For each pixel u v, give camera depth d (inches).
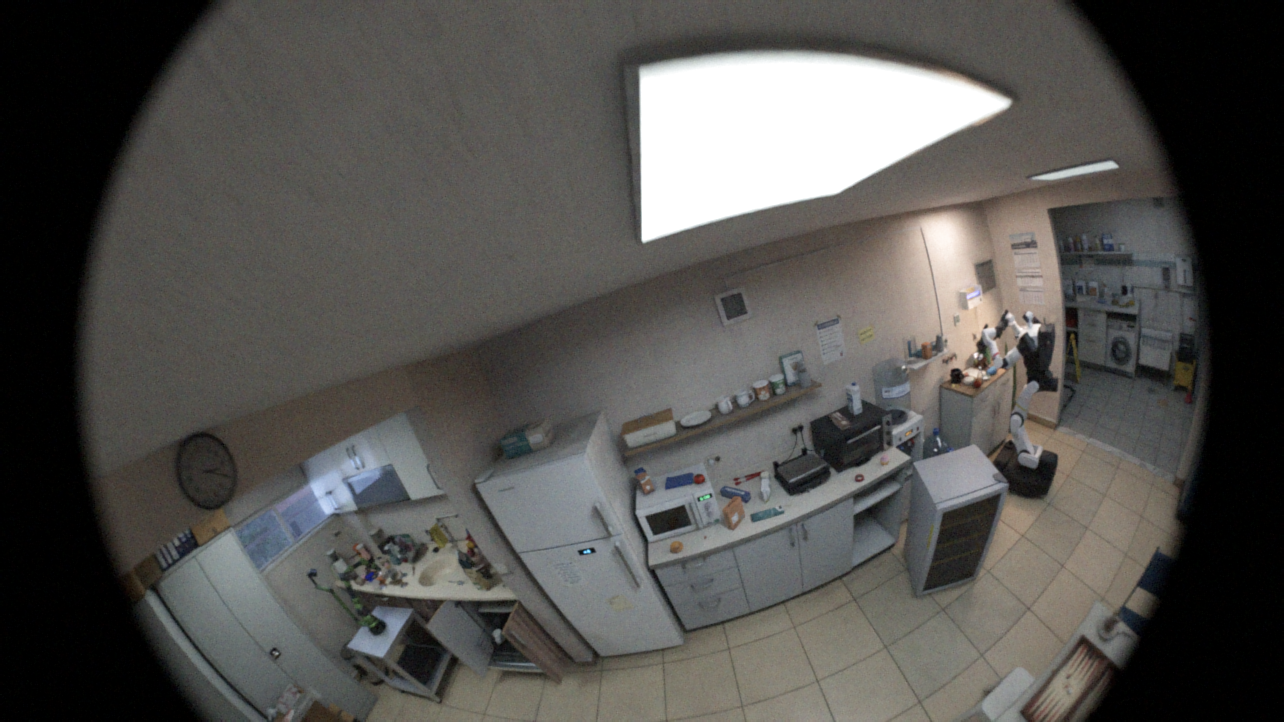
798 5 3.85
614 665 62.44
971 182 30.14
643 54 5.58
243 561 28.02
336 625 54.75
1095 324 41.39
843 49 5.21
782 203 27.52
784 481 66.75
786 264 72.27
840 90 7.66
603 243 26.22
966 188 36.19
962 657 23.57
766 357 76.54
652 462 81.61
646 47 5.47
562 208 15.41
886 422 61.20
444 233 12.12
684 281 73.33
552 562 56.68
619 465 74.02
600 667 62.40
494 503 54.14
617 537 55.15
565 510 54.11
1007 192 46.46
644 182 14.38
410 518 87.24
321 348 16.30
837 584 64.30
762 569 61.90
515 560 58.99
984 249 68.56
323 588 49.03
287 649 25.22
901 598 48.72
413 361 49.14
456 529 87.22
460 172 8.34
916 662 30.61
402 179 6.97
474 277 20.86
